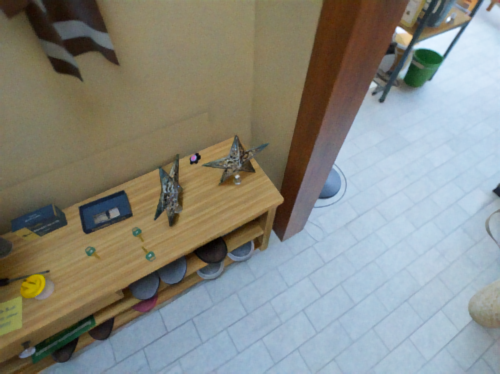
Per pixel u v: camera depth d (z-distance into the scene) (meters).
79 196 0.800
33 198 0.718
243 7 0.629
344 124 0.661
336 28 0.450
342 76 0.505
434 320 1.073
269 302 1.088
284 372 0.964
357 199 1.359
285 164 0.871
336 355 0.998
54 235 0.732
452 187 1.420
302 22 0.530
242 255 1.056
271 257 1.186
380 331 1.045
